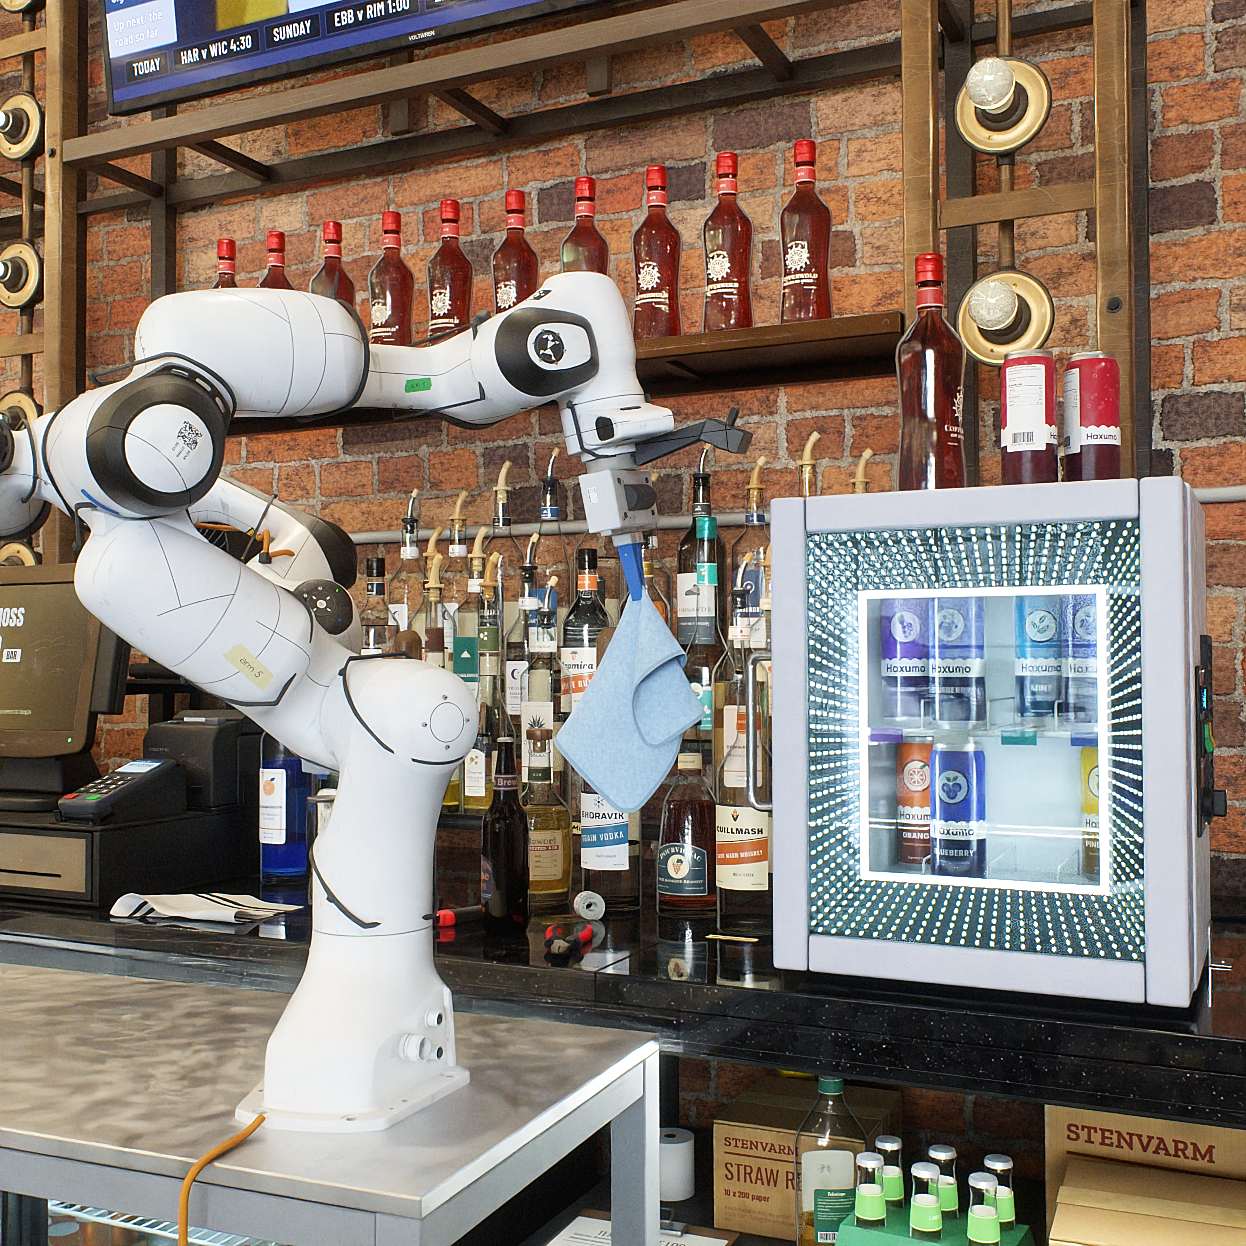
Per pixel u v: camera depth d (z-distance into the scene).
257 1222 1.049
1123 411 1.723
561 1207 2.131
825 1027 1.388
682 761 1.840
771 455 2.270
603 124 2.354
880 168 2.201
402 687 1.191
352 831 1.232
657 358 1.992
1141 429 1.962
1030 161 2.101
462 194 2.537
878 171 2.202
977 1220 1.416
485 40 2.523
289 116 2.314
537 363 1.308
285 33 2.316
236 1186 1.055
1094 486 1.301
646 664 1.377
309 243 2.686
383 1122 1.141
